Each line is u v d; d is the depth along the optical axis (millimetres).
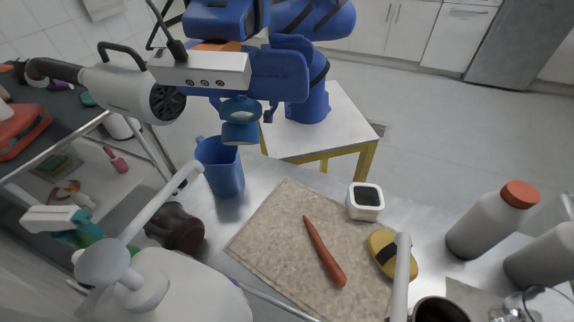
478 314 455
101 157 1565
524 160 1856
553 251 408
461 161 1867
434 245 547
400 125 2177
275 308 471
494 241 454
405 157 1911
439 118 2230
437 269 512
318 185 670
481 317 451
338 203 624
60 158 1517
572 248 383
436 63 2617
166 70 220
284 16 665
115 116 1968
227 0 260
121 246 210
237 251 546
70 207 326
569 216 556
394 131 2124
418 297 477
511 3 2046
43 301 474
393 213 605
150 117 630
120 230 1548
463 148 1961
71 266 1401
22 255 965
